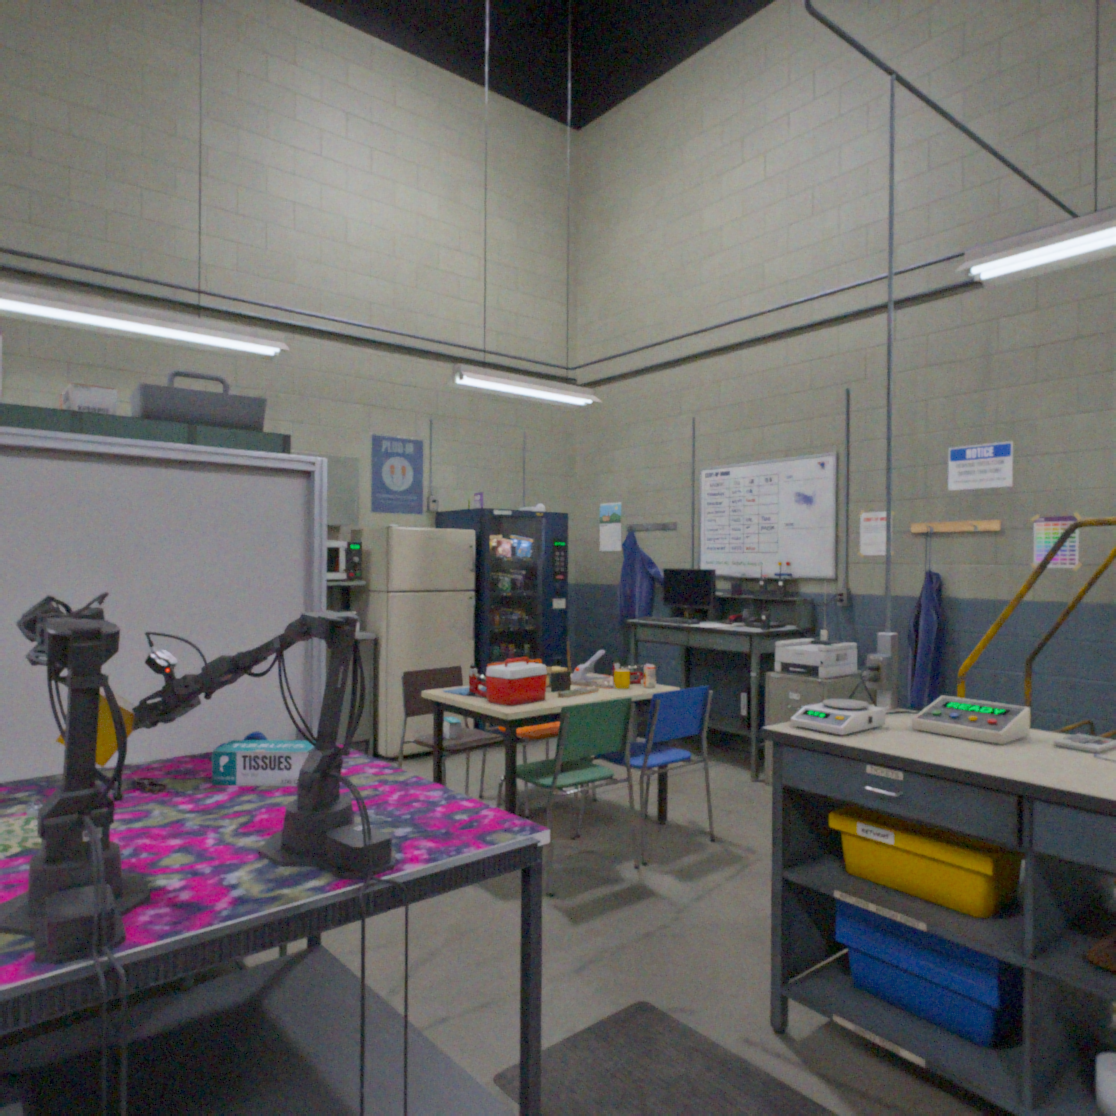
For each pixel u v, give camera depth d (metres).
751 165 5.866
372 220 6.136
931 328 4.800
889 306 2.677
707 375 6.190
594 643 7.231
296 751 1.900
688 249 6.352
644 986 2.600
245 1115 1.661
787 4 5.625
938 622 4.730
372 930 2.981
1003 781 1.822
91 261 4.942
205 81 5.359
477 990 2.568
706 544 6.166
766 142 5.761
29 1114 1.659
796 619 5.305
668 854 3.783
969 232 4.627
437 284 6.503
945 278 4.735
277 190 5.671
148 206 5.143
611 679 4.515
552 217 7.261
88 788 1.228
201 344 4.527
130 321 4.059
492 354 6.767
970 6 4.629
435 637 5.666
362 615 5.796
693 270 6.309
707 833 4.083
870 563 5.105
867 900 2.121
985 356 4.553
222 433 2.444
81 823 1.219
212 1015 2.025
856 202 5.196
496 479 6.886
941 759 1.983
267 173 5.625
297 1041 1.918
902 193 4.949
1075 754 2.047
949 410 4.713
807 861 2.396
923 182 4.844
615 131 7.042
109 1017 2.013
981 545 4.565
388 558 5.469
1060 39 4.257
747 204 5.893
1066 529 2.368
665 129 6.559
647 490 6.704
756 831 4.119
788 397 5.602
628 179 6.907
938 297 4.768
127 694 2.095
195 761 2.127
